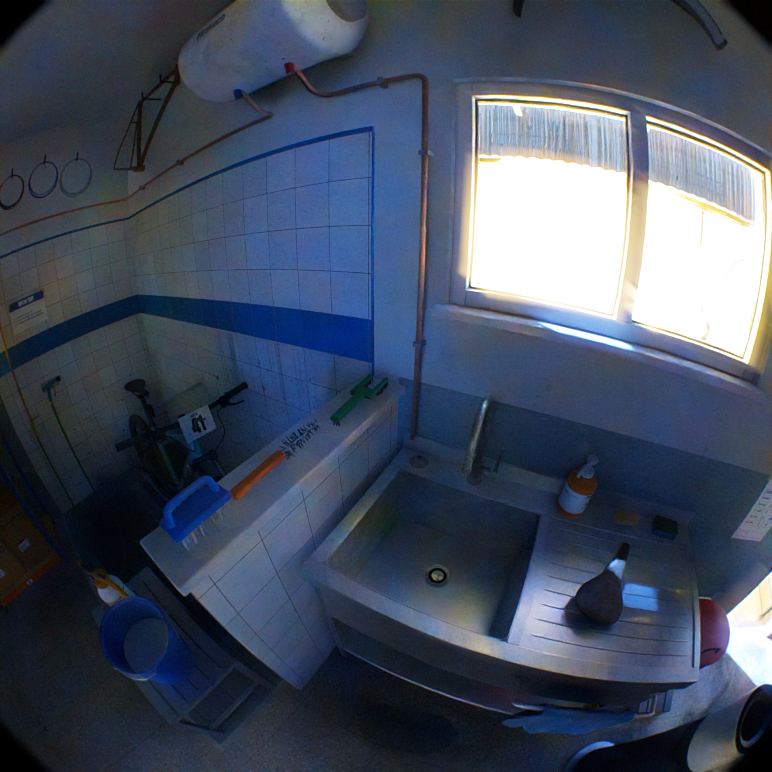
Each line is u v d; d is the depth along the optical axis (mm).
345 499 934
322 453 747
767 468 481
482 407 749
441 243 821
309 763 619
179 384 2019
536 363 828
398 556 1006
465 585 893
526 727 481
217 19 376
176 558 447
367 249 927
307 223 986
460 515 1016
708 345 575
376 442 1037
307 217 976
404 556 1005
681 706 464
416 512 1110
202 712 730
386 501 1017
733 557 604
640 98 381
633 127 442
